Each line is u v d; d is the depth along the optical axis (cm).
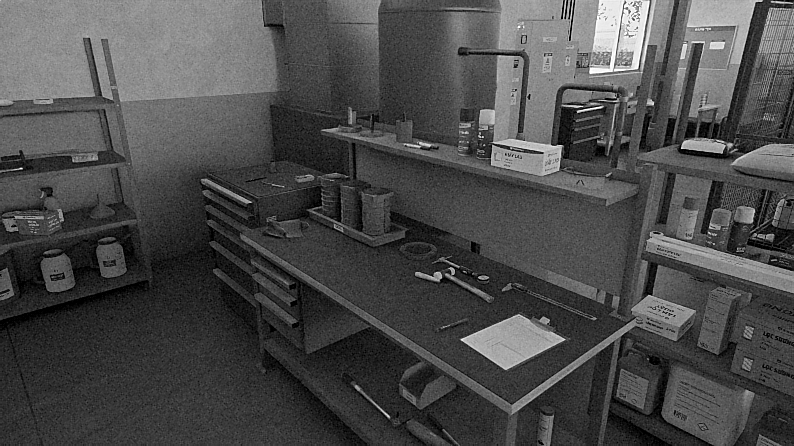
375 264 236.4
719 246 218.4
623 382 252.0
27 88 356.3
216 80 436.1
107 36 377.8
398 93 324.7
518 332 182.0
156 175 424.9
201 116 435.8
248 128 465.7
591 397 262.4
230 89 445.8
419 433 219.9
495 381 156.9
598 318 192.0
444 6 297.9
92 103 342.8
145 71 399.6
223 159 458.2
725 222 214.7
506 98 569.1
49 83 363.2
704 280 411.2
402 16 307.2
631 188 175.9
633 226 182.1
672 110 258.2
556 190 177.9
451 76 311.7
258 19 445.8
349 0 389.4
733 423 222.2
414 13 302.7
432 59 308.3
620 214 187.1
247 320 334.1
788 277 192.4
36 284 378.2
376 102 431.4
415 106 320.7
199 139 439.8
